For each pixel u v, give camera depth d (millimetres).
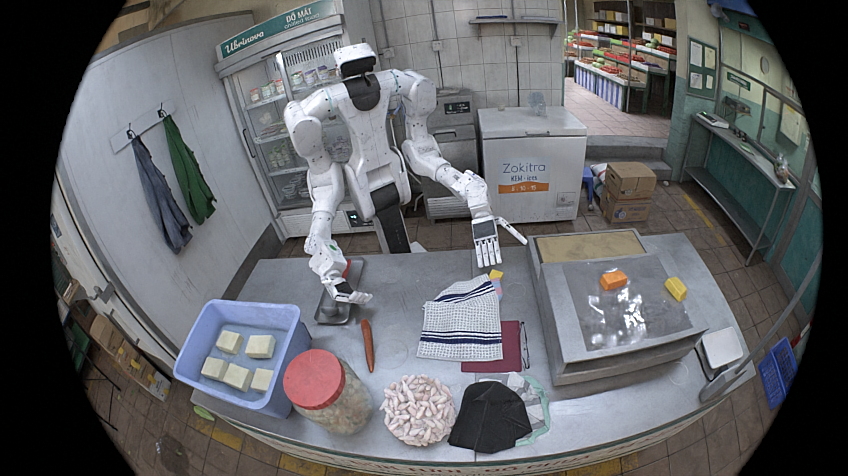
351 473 1139
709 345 570
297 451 839
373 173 1146
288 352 676
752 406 765
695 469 707
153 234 1231
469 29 2120
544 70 2286
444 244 2461
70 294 988
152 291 1179
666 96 3606
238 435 1257
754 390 841
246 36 1534
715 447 738
